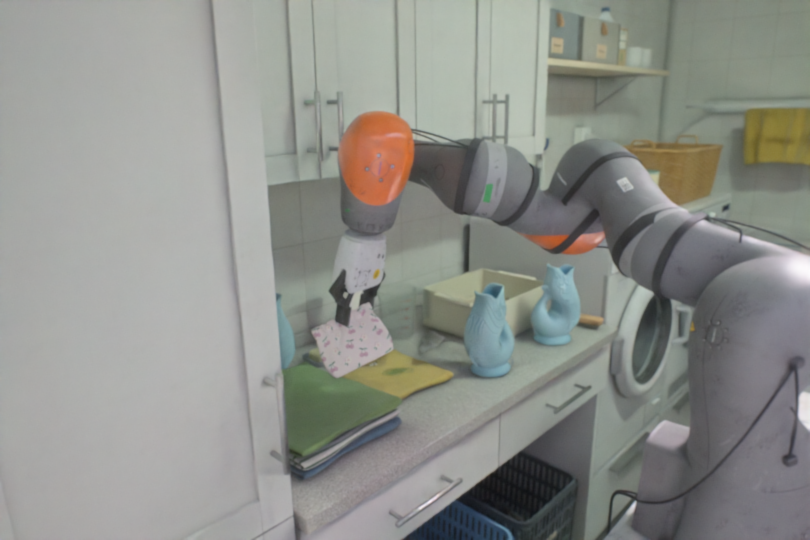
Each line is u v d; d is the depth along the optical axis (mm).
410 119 1395
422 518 1253
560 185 1050
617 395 2009
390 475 1108
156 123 710
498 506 2055
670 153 2212
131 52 675
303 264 1655
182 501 828
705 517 784
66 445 699
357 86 1271
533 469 2123
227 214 802
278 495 946
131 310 728
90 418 714
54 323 666
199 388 817
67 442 699
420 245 2004
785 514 733
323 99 1202
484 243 2103
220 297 816
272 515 945
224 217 799
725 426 737
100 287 696
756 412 702
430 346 1655
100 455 731
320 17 1161
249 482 909
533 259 1971
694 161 2286
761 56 2910
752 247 805
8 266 623
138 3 671
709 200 2411
